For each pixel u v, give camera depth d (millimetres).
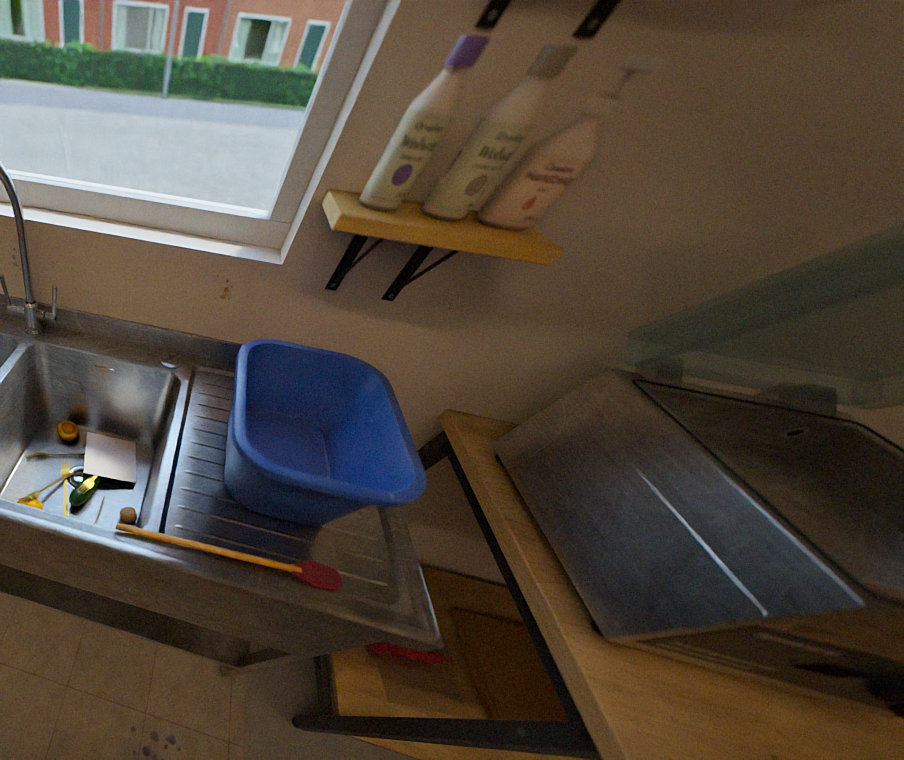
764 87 423
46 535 591
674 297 588
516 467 690
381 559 590
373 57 488
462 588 1284
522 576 597
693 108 447
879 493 494
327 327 780
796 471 534
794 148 450
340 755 1126
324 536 611
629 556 504
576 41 433
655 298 596
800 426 540
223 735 1139
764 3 386
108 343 932
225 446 731
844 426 526
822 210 480
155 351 922
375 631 526
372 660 1111
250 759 1105
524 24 434
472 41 404
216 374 887
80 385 992
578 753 496
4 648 1255
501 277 630
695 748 444
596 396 592
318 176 609
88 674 1222
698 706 474
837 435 536
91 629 1314
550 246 477
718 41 409
